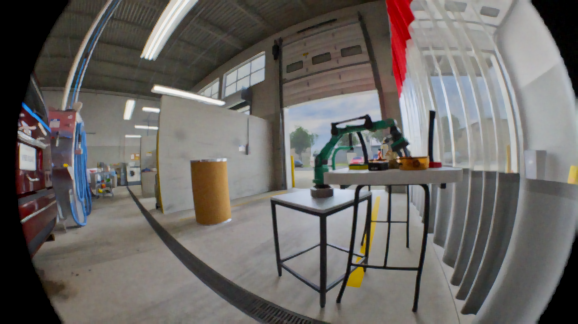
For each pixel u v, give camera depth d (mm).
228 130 3674
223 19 3874
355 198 700
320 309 667
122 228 1340
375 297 690
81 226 894
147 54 1913
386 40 3313
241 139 4046
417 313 476
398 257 1043
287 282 925
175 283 745
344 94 4006
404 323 447
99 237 904
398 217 1913
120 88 5378
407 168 503
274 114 5186
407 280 756
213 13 3464
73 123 816
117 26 1907
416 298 512
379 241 1374
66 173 746
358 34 3607
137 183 6877
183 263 1010
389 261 1020
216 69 6984
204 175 1942
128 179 6357
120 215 1786
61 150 651
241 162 4037
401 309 543
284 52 4838
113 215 1700
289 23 4634
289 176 5158
